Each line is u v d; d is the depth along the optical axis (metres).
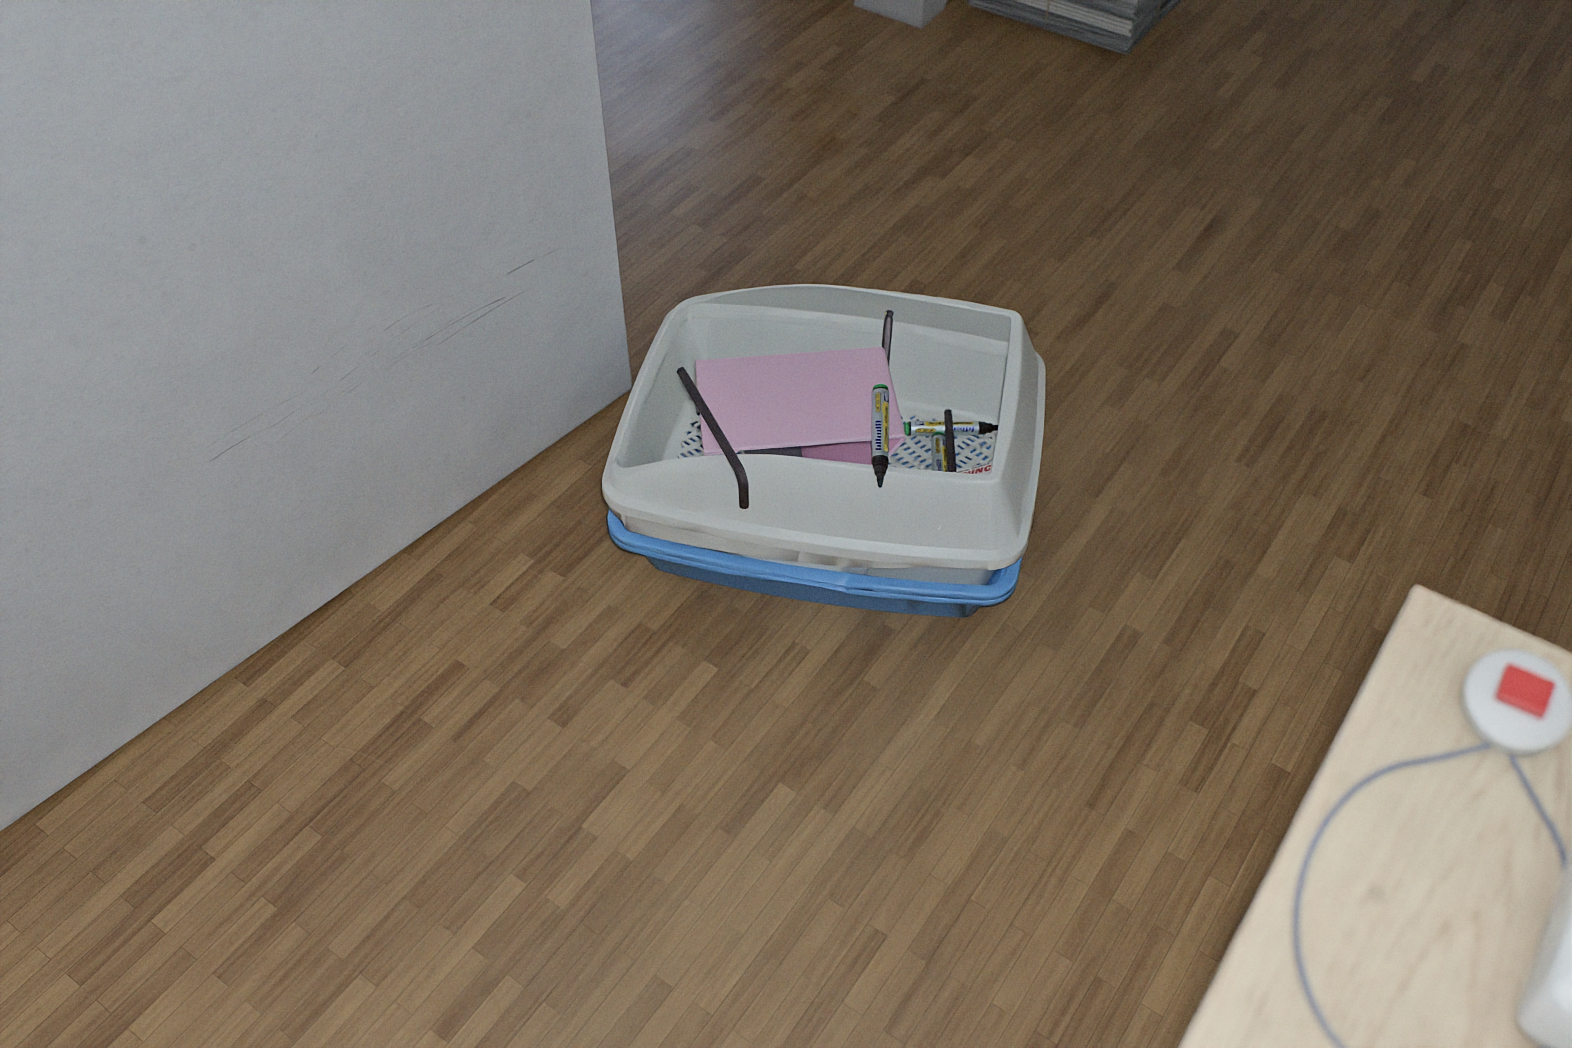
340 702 1.511
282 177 1.252
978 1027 1.275
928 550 1.445
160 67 1.111
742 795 1.436
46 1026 1.272
